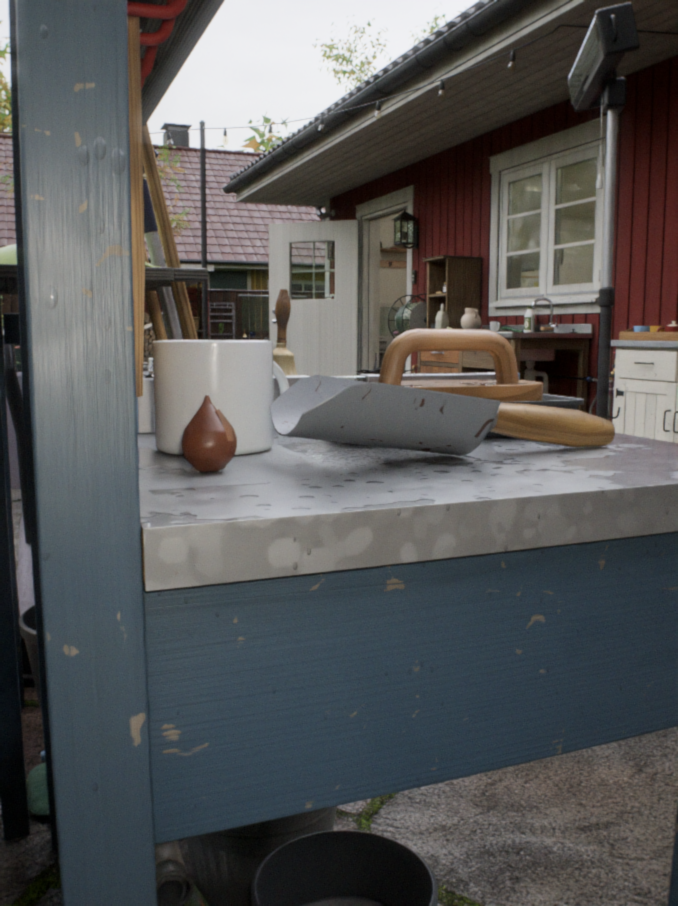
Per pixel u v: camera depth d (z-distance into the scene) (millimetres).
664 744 1755
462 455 577
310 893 1104
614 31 2220
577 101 2774
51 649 363
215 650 404
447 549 430
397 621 440
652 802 1534
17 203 1235
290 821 1180
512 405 593
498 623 465
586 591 486
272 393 611
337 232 8446
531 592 471
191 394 572
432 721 458
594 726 504
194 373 569
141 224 558
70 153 338
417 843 1416
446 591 449
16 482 2059
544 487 469
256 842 1174
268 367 599
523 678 478
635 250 4742
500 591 463
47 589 359
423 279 7233
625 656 505
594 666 497
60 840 377
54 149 336
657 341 3916
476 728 470
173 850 911
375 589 433
